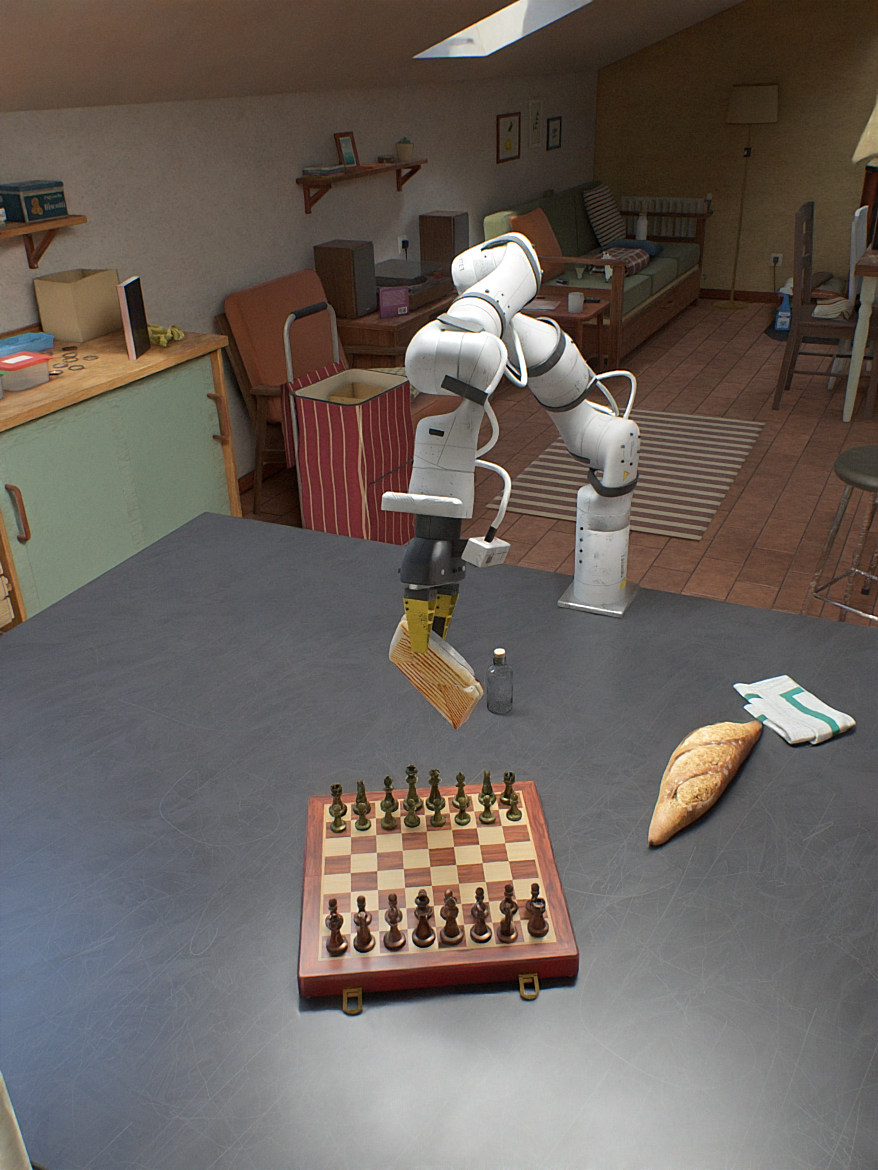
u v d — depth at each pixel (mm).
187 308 3877
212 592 1914
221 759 1454
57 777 1428
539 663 1661
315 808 1308
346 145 4497
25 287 3198
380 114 4835
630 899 1194
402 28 3837
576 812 1333
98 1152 938
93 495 2883
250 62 3493
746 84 6817
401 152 4922
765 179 7083
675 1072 993
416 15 3725
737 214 7255
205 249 3908
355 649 1716
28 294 3213
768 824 1304
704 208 7335
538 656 1681
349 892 1175
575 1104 966
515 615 1806
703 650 1685
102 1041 1042
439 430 1122
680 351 6293
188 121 3705
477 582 1923
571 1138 936
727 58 6880
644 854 1260
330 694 1596
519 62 5640
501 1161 919
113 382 2829
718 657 1664
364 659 1686
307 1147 935
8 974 1122
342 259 4345
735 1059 1005
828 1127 941
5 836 1322
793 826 1300
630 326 5963
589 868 1241
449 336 1123
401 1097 976
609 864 1246
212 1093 986
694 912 1174
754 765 1411
